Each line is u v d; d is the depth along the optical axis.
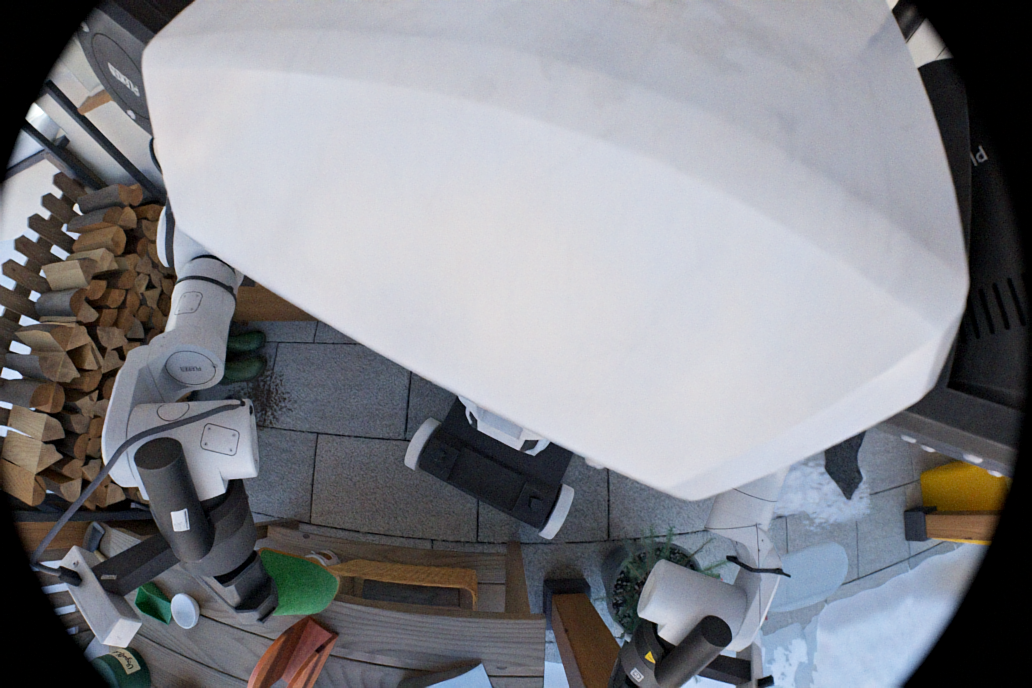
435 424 1.239
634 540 1.226
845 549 1.131
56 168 0.858
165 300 1.177
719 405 0.052
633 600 0.877
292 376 1.456
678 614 0.267
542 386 0.063
